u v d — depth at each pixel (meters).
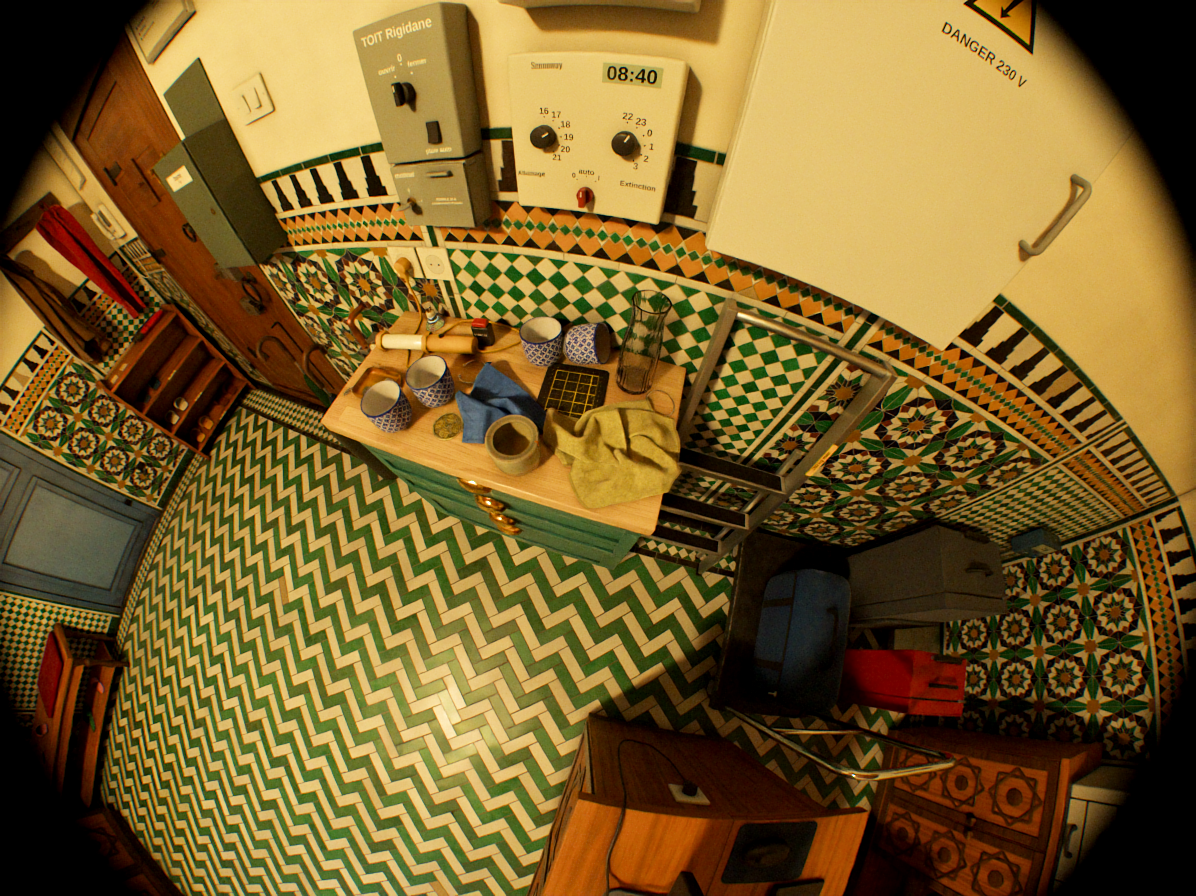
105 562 0.782
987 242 0.189
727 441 0.883
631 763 0.676
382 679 1.062
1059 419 0.335
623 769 0.631
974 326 0.335
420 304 0.731
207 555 1.169
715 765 0.726
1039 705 0.453
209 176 0.303
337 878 0.554
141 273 0.771
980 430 0.486
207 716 0.774
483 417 0.575
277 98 0.259
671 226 0.435
